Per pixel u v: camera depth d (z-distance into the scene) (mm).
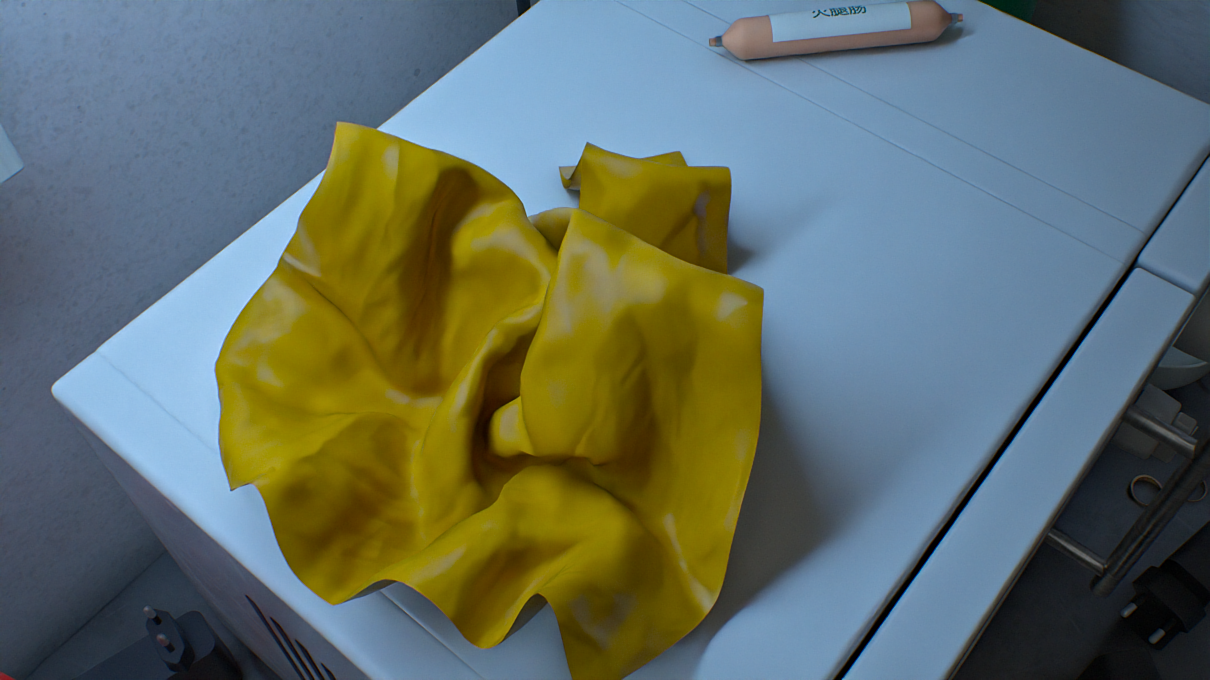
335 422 450
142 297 635
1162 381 759
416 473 465
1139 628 697
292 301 487
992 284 518
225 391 456
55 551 685
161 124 583
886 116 579
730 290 416
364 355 486
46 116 529
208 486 468
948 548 448
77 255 584
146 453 477
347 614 436
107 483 691
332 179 432
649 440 440
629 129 577
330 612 436
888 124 576
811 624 430
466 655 426
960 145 566
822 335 504
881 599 435
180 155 604
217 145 621
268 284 489
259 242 540
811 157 564
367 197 439
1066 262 524
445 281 472
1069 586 721
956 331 504
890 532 450
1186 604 638
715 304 414
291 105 649
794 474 466
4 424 604
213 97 601
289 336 479
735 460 423
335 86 669
